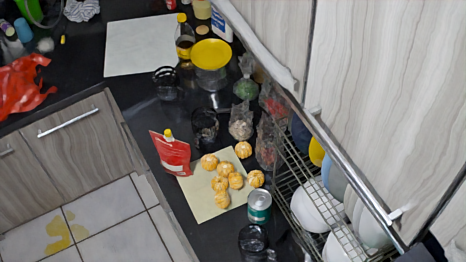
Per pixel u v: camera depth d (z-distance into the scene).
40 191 2.306
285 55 1.023
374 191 0.914
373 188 0.913
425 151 0.708
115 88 1.945
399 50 0.665
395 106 0.734
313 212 1.533
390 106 0.747
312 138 1.275
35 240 2.443
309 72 0.955
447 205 0.708
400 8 0.622
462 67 0.561
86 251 2.409
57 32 2.134
